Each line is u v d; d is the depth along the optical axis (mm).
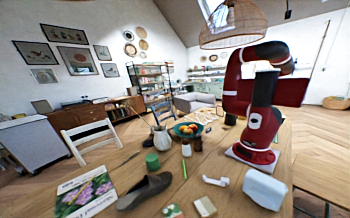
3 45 1751
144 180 529
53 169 1546
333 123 2058
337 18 2375
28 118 1548
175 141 896
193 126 946
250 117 589
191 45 4497
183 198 483
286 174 548
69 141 959
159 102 4231
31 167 1446
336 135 1725
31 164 1444
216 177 565
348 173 767
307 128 1974
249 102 659
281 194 374
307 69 2907
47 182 1348
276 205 399
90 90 2648
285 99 499
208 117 1301
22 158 1378
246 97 620
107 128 2698
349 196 639
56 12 2067
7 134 1273
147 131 2377
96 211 459
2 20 1708
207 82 4109
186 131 890
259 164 600
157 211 445
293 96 476
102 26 2587
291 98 483
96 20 2491
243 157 647
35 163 1472
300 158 922
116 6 2708
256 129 577
